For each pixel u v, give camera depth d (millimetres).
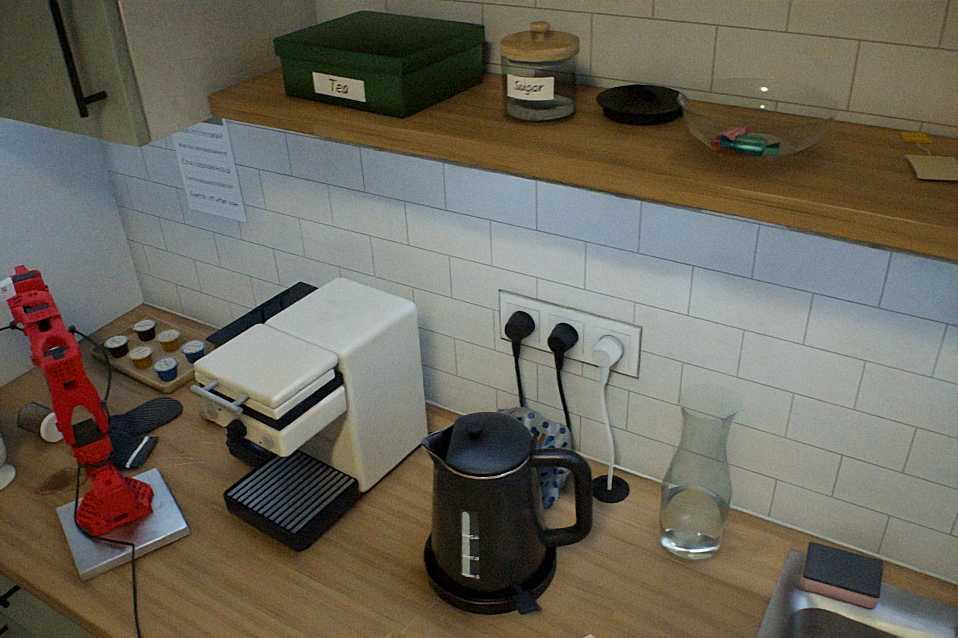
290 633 1087
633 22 976
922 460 1050
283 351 1142
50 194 1570
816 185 766
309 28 1052
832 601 1089
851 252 972
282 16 1152
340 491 1238
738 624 1070
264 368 1110
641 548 1184
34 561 1204
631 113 901
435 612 1107
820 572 1091
